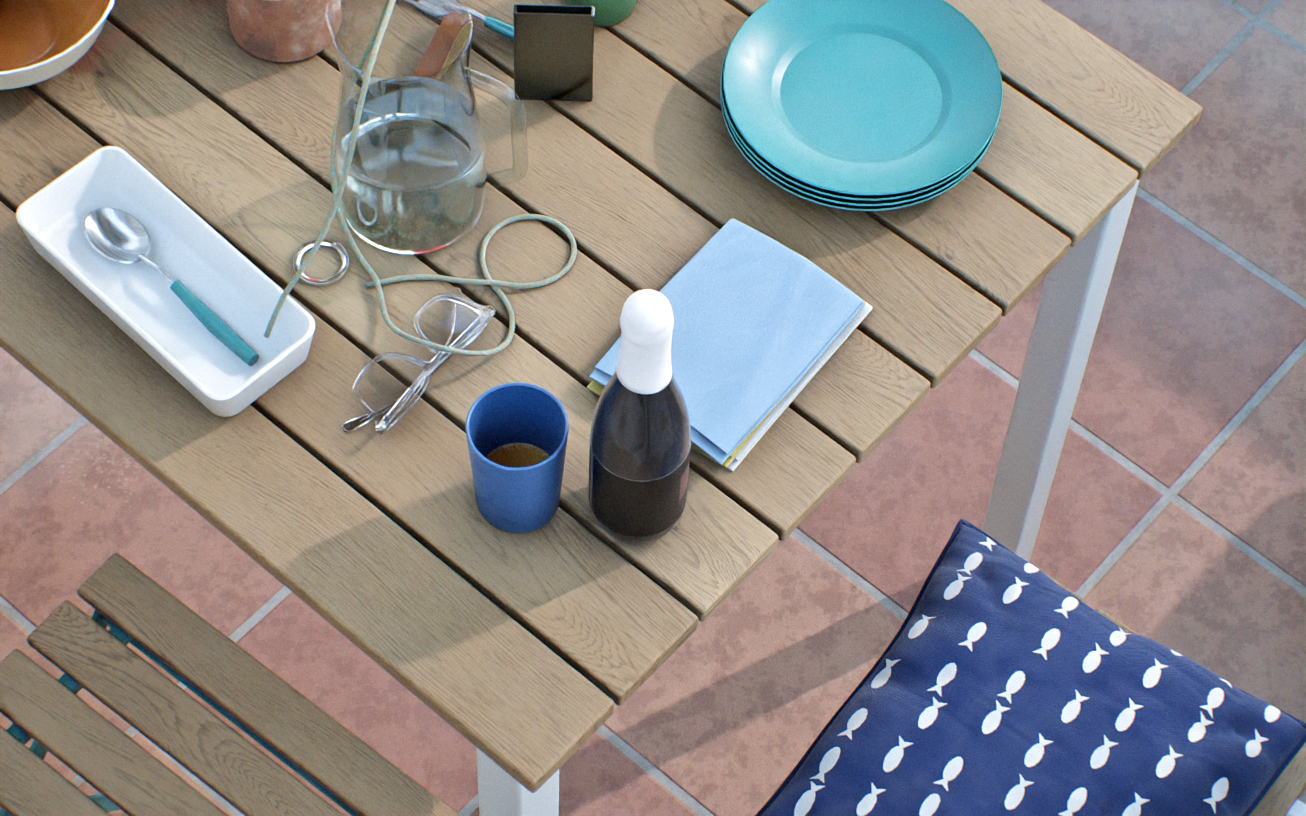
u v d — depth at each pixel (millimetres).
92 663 2235
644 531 1960
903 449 2922
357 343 2080
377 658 1938
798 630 2800
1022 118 2217
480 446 1974
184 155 2162
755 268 2100
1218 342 3014
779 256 2107
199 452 2016
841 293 2091
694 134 2194
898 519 2876
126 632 2259
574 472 2020
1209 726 2163
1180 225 3098
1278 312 3039
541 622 1951
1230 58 3234
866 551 2853
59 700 2216
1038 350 2506
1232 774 2139
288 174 2156
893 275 2127
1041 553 2860
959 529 2288
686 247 2134
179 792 2177
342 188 2005
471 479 2013
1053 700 2146
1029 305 3030
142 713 2213
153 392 2042
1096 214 2168
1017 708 2141
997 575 2226
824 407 2059
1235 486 2914
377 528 1987
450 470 2016
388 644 1937
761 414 2030
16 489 2852
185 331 2068
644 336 1794
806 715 2748
